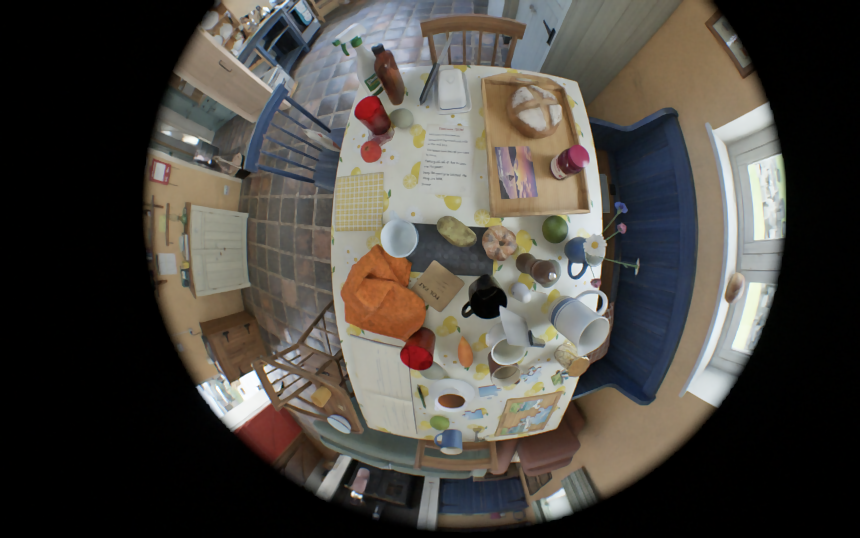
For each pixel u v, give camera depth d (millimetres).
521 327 374
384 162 507
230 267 874
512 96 477
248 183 1266
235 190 1170
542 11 622
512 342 296
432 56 620
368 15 1572
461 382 416
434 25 481
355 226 476
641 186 656
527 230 488
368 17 1562
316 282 1174
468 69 550
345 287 437
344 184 487
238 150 1323
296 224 1229
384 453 357
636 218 690
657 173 546
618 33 431
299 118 1353
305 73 1438
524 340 345
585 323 303
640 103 590
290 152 1308
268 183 1267
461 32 1481
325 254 1204
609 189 825
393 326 447
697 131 299
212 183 786
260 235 1202
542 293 468
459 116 525
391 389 410
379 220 476
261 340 1019
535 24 753
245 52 535
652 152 564
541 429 379
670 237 468
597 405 555
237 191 1205
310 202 1251
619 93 725
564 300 426
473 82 543
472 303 398
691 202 357
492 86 533
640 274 619
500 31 518
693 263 322
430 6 1570
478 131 520
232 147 1333
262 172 1284
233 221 990
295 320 1115
